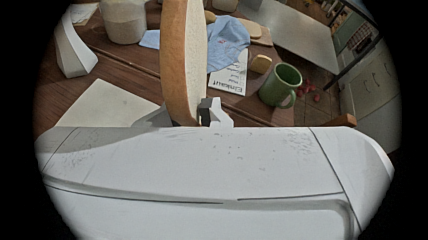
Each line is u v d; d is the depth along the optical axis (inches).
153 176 2.41
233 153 2.63
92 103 13.41
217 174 2.35
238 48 21.17
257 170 2.35
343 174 2.12
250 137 2.89
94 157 2.79
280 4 85.95
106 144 3.05
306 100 63.53
